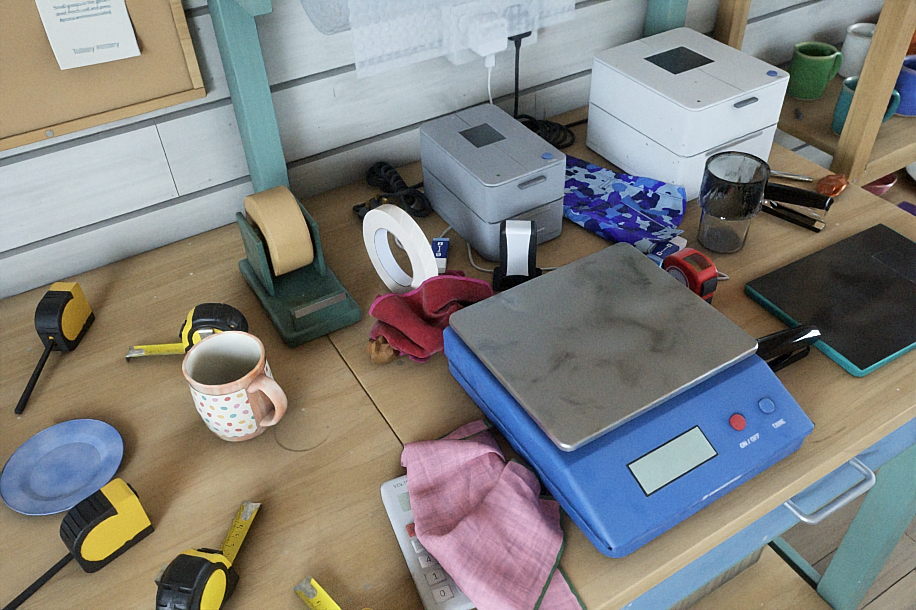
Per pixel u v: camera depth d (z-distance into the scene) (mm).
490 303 840
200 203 1082
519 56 1229
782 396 771
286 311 937
